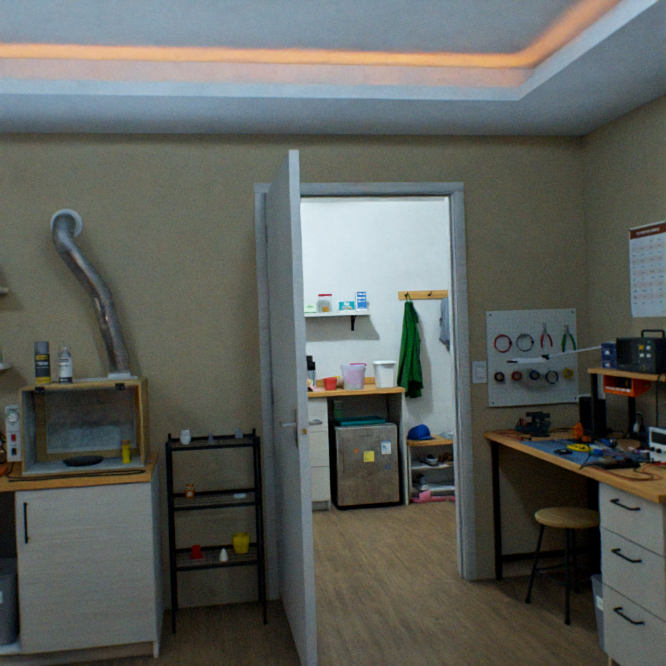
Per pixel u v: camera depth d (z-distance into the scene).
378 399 6.309
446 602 3.809
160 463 3.844
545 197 4.182
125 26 2.976
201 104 3.368
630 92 3.423
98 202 3.786
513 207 4.151
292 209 2.937
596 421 3.691
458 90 3.438
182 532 3.864
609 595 2.934
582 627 3.445
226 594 3.903
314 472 5.717
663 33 2.711
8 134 3.714
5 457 3.720
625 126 3.790
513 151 4.149
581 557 4.230
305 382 2.950
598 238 4.085
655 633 2.639
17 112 3.387
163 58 3.342
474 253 4.115
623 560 2.825
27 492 3.177
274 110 3.504
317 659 3.215
